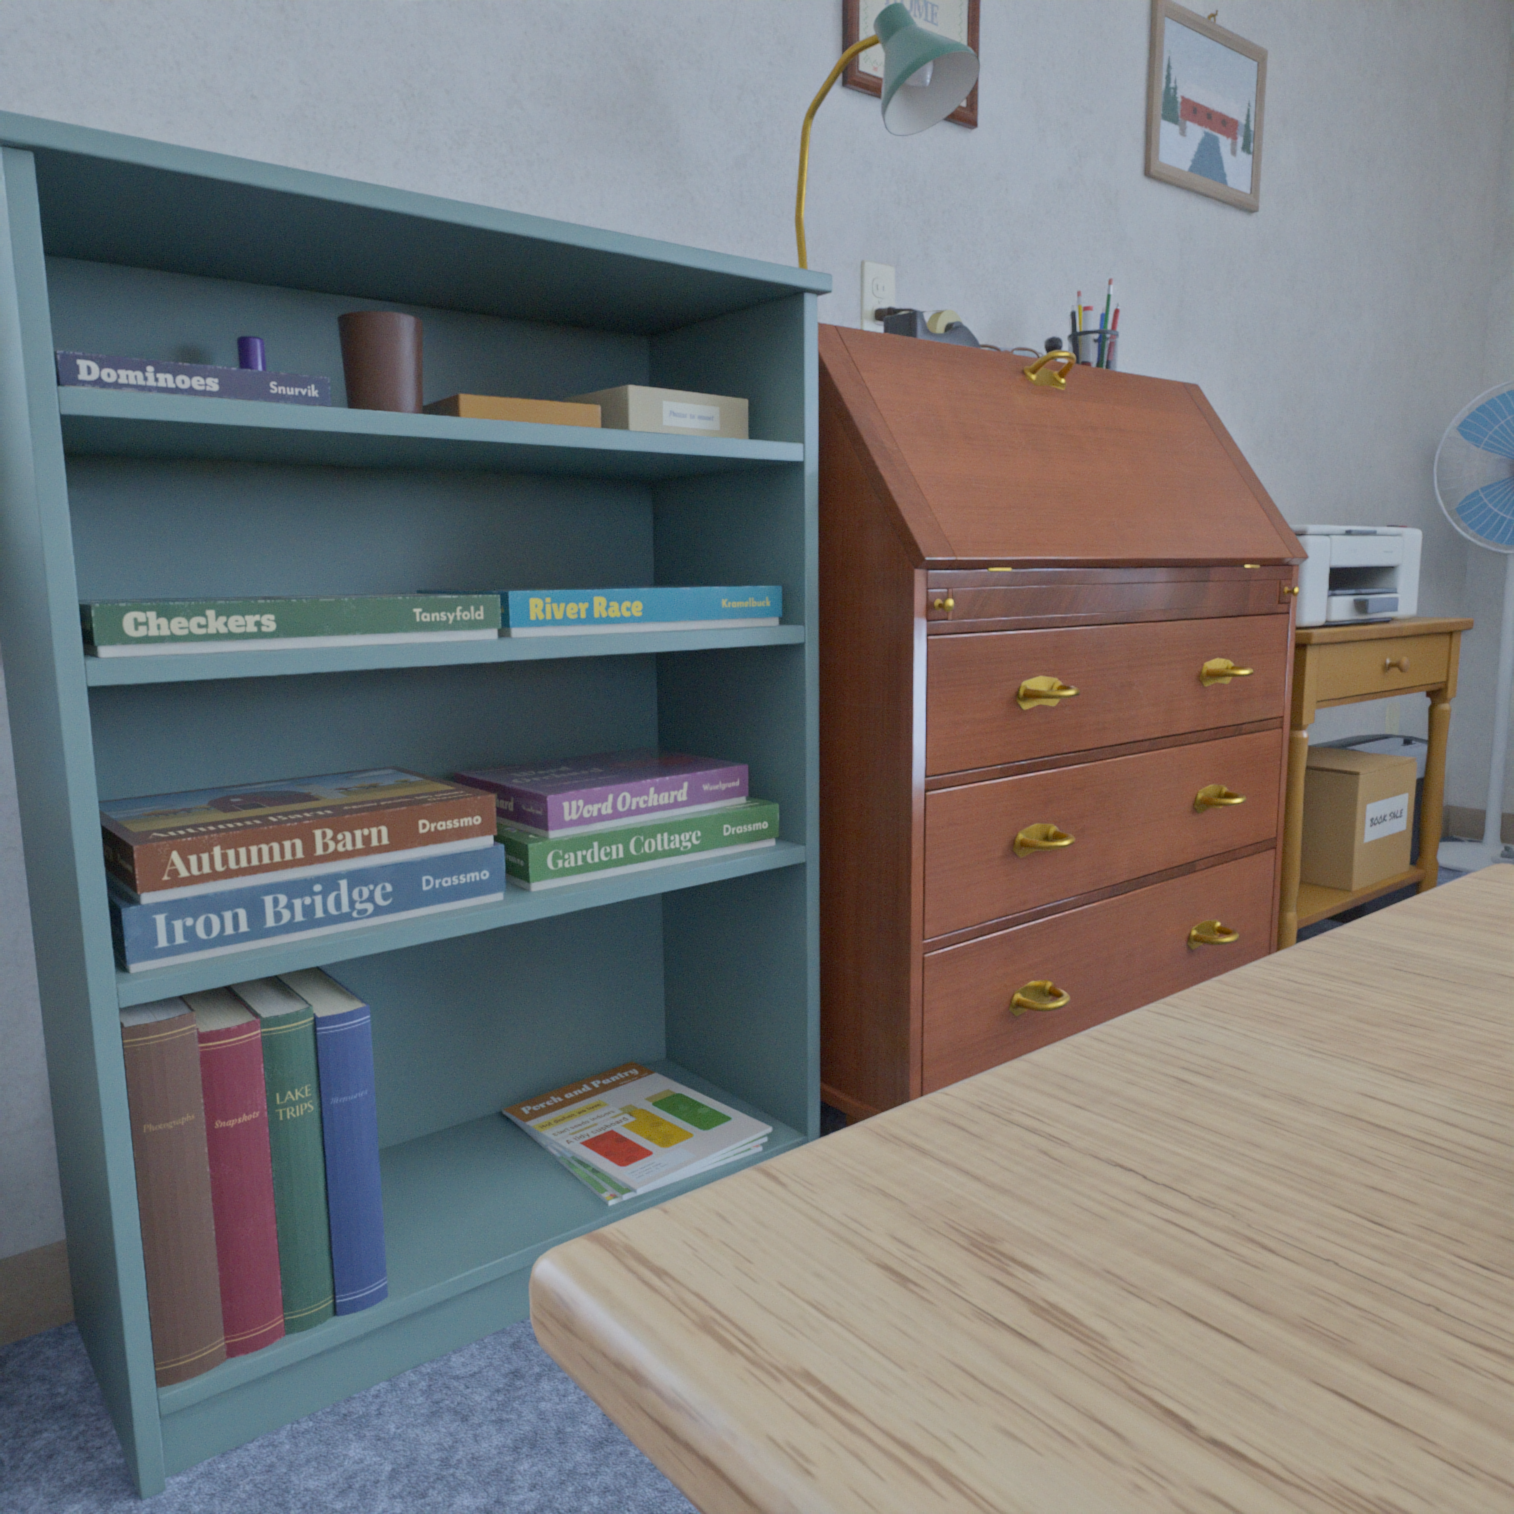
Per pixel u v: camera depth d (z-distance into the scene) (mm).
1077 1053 244
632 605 1212
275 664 971
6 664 1090
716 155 1563
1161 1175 194
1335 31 2491
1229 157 2283
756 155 1603
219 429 955
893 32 1396
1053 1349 151
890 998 1368
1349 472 2748
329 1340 1068
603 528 1496
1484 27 2922
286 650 983
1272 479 2537
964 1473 130
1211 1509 125
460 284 1223
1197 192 2237
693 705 1513
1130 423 1679
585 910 1544
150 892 954
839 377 1343
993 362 1555
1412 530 2051
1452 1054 241
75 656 879
